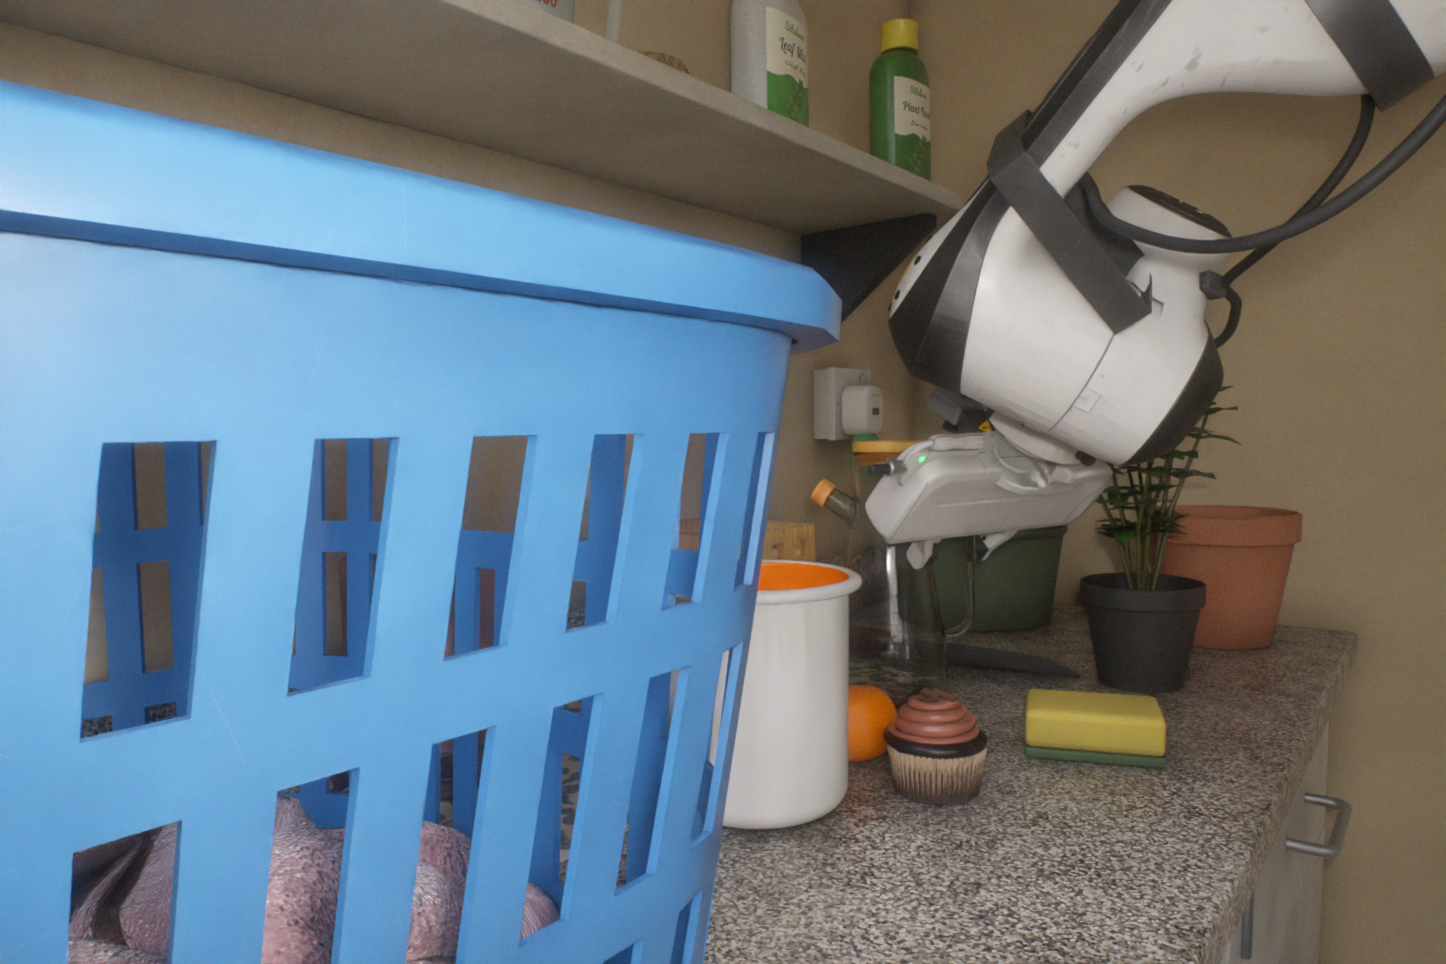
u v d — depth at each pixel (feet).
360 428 0.515
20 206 0.344
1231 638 3.005
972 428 2.297
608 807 0.716
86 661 1.757
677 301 0.638
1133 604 2.506
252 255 0.441
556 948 0.691
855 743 2.006
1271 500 3.452
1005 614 3.351
